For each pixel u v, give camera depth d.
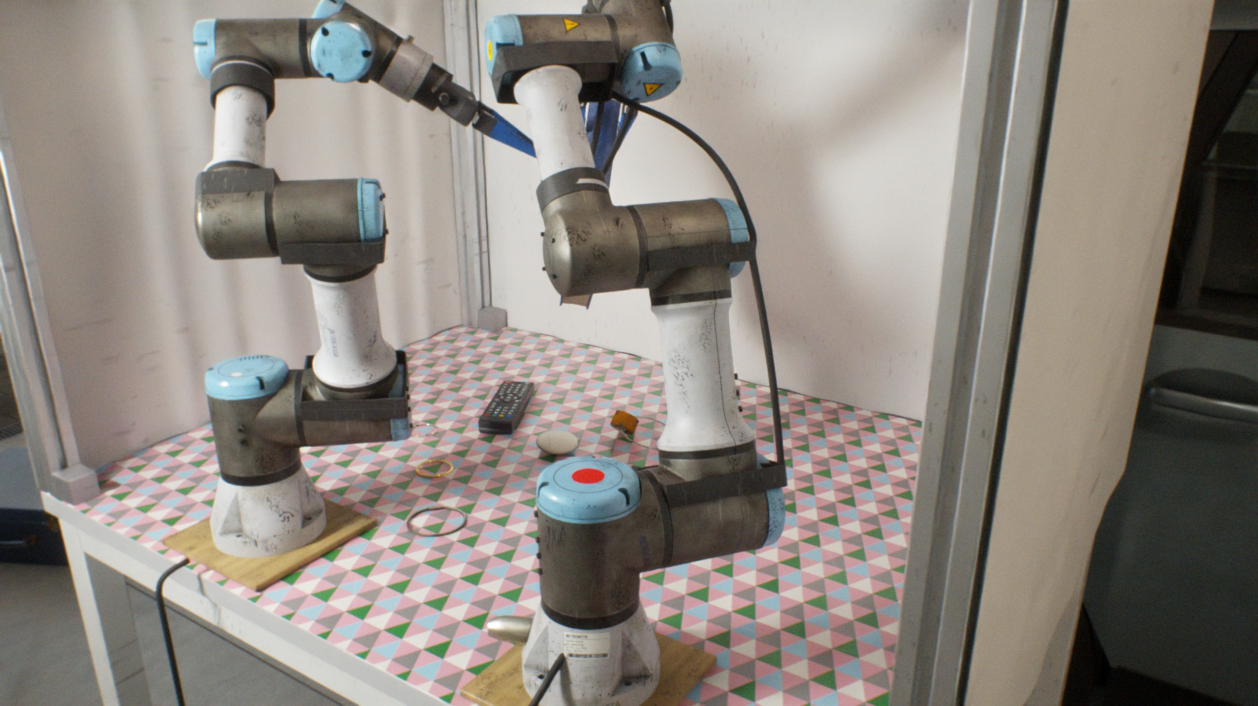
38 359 1.193
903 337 1.443
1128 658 1.627
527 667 0.884
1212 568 1.493
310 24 1.025
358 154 1.594
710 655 0.935
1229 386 1.412
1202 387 1.433
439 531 1.166
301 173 1.511
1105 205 0.696
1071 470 0.813
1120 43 0.591
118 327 1.308
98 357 1.292
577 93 0.899
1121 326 0.931
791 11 1.388
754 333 1.578
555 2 1.601
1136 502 1.527
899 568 1.092
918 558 0.574
